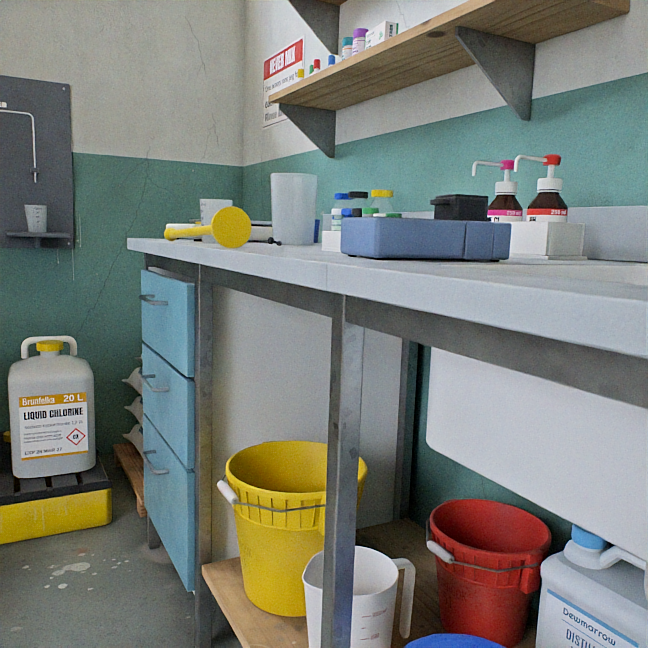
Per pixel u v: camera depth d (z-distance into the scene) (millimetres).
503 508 1171
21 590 1545
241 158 2560
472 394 622
